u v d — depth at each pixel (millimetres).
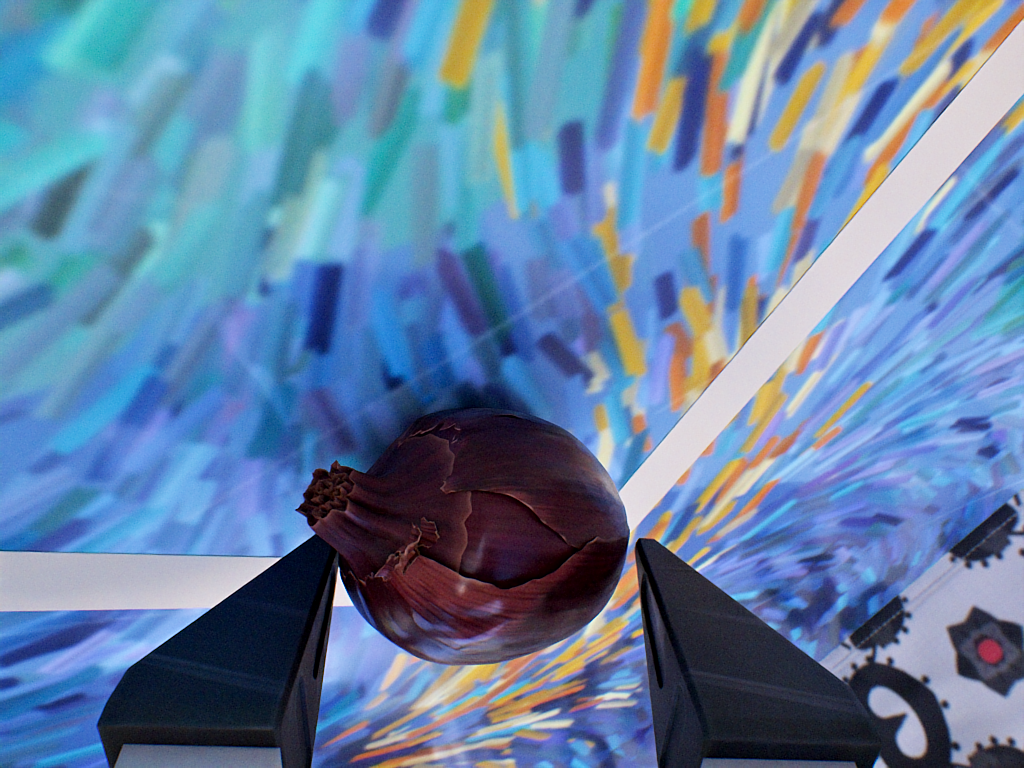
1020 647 359
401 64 129
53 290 132
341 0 119
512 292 171
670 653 152
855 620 402
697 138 162
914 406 274
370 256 151
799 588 345
